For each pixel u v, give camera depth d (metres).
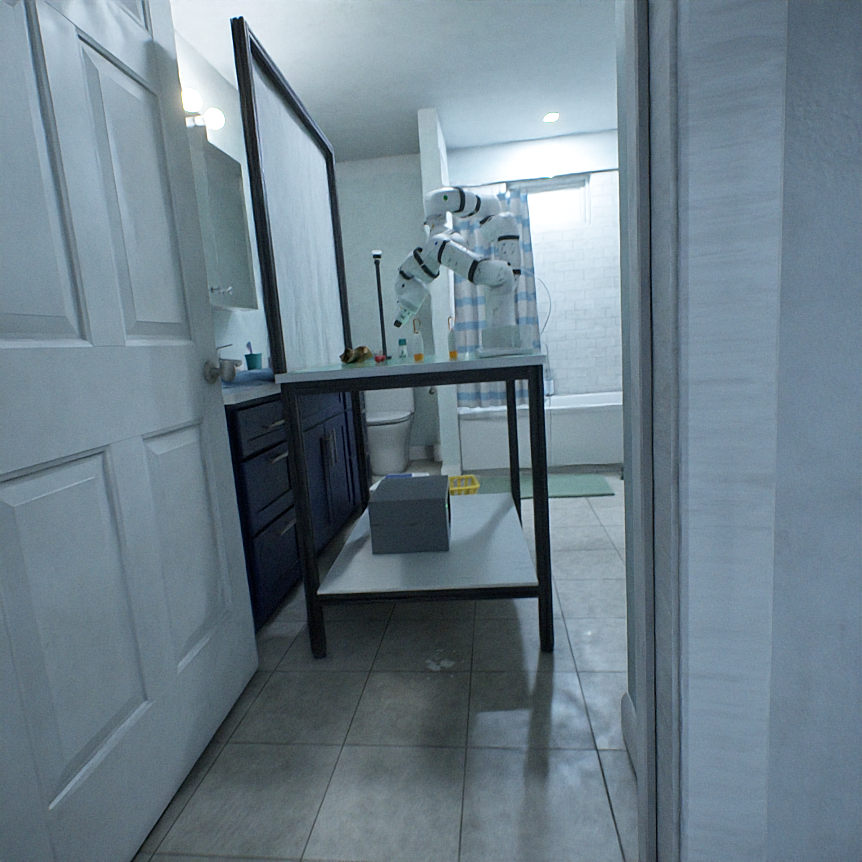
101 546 1.033
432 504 1.908
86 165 1.054
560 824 1.085
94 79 1.099
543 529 1.622
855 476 0.411
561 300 4.312
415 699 1.501
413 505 1.913
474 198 1.934
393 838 1.082
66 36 1.021
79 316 1.021
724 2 0.360
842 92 0.371
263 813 1.164
